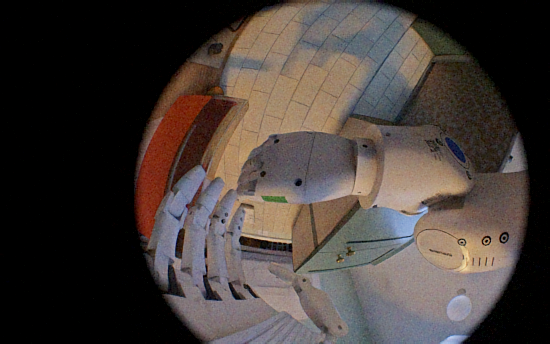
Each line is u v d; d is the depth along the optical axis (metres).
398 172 0.063
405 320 0.661
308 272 0.579
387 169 0.063
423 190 0.067
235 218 0.079
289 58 0.179
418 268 0.893
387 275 1.204
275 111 0.297
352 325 0.996
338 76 0.256
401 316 0.736
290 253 1.629
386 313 0.920
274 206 0.584
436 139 0.057
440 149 0.054
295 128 0.358
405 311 0.739
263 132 0.333
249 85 0.203
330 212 0.331
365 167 0.076
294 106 0.303
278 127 0.338
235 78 0.163
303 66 0.211
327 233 0.318
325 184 0.079
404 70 0.232
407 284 0.916
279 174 0.081
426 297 0.642
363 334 0.875
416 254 0.982
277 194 0.080
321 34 0.128
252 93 0.227
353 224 0.267
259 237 0.753
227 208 0.068
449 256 0.059
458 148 0.058
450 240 0.056
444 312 0.369
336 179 0.080
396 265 1.154
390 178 0.065
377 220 0.303
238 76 0.163
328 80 0.262
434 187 0.061
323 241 0.331
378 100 0.331
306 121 0.350
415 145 0.058
